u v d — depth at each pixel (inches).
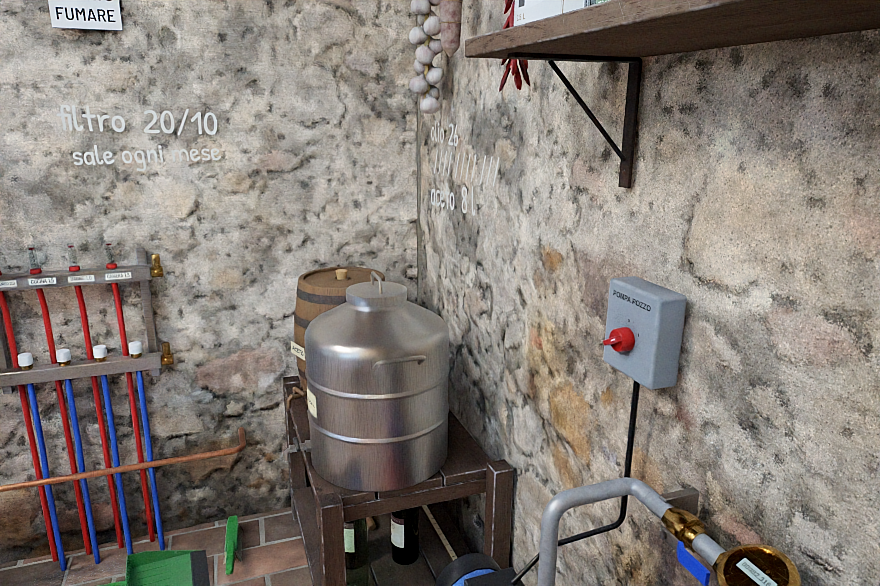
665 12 20.80
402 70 74.00
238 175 70.80
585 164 43.30
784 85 27.98
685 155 34.56
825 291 27.12
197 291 72.75
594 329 44.31
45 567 72.93
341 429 54.51
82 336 69.79
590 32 25.07
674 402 37.00
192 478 78.73
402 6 72.15
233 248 72.73
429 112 63.86
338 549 53.93
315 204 74.60
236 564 73.62
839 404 26.95
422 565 66.98
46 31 61.35
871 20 21.35
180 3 64.52
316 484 56.85
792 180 28.17
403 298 56.34
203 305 73.41
